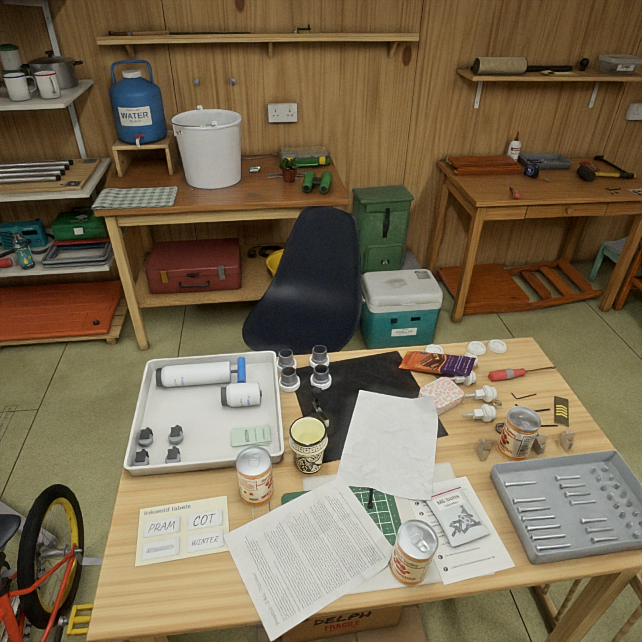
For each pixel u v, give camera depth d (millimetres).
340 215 2068
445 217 3028
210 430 1188
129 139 2283
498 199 2350
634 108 2729
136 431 1154
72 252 2503
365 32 2368
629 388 2371
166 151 2329
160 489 1059
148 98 2205
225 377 1289
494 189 2451
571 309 2904
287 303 2221
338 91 2515
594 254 3343
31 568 1298
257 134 2591
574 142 2841
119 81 2216
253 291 2520
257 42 2335
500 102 2651
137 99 2182
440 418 1232
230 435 1176
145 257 2791
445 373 1319
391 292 2415
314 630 1425
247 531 981
